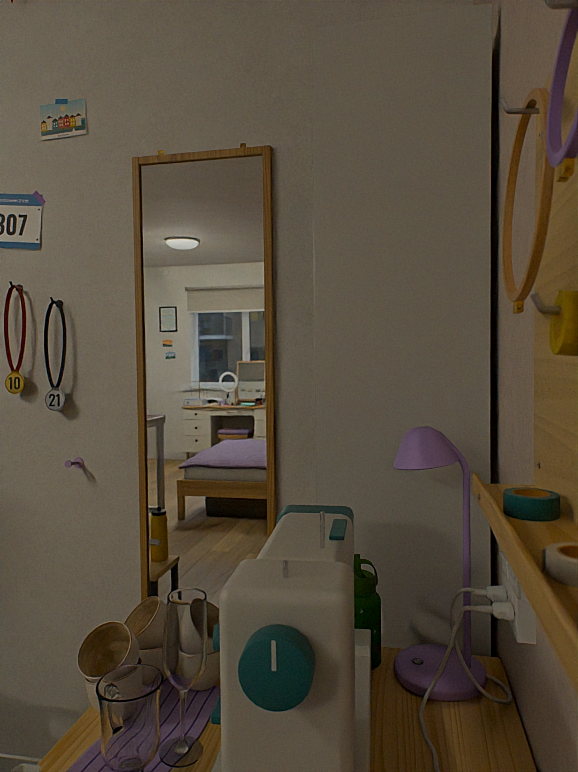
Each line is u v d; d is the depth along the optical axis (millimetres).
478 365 1033
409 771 731
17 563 1732
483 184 1020
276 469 1559
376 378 1071
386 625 1085
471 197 1025
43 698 1731
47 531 1708
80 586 1692
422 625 1071
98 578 1680
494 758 754
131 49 1598
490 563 1044
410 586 1073
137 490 1644
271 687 529
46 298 1680
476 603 1050
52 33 1644
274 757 565
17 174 1683
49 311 1658
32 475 1711
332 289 1081
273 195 1533
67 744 792
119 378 1643
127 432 1644
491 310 1124
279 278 1538
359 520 1087
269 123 1528
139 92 1598
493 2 1100
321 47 1069
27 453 1711
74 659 1705
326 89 1070
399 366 1062
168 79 1579
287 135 1519
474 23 1014
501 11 1008
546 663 697
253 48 1529
